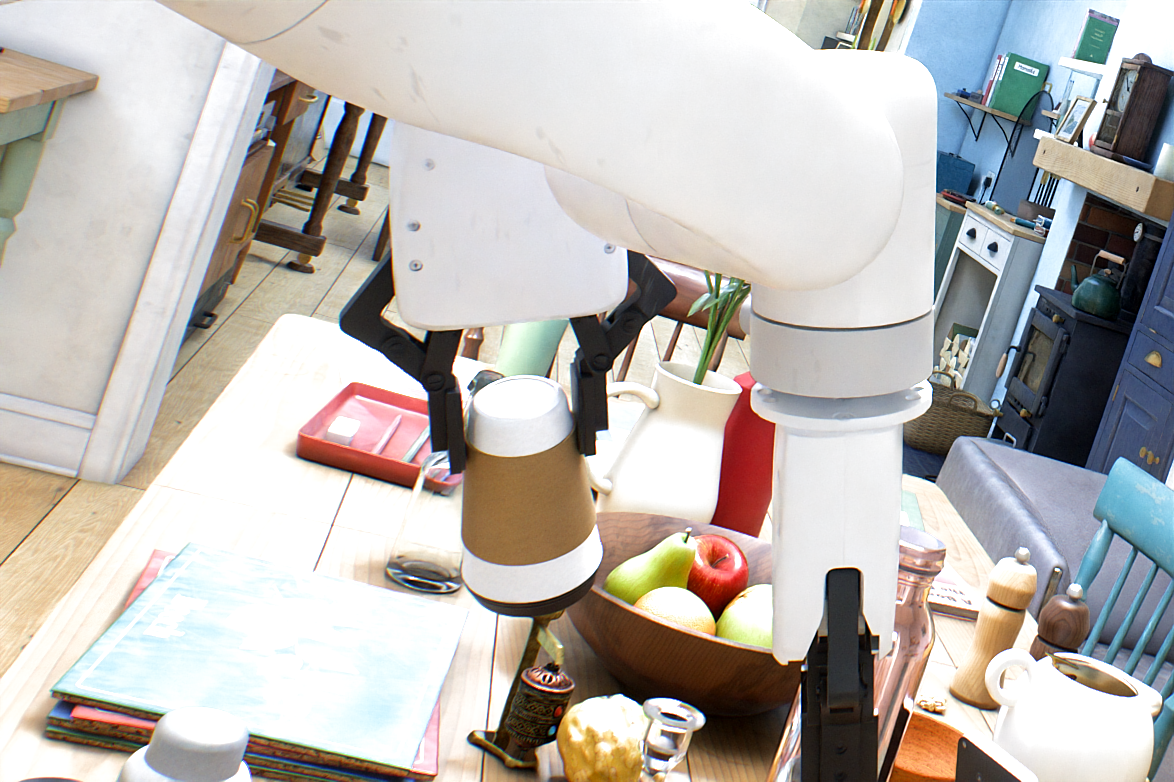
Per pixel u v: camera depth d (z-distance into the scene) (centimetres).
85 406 336.6
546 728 116.3
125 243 335.8
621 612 128.9
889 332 67.2
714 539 148.8
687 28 52.2
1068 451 577.8
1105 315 577.9
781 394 69.9
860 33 1199.7
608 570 147.2
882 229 59.2
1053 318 585.2
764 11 1305.1
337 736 108.2
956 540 216.5
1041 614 154.5
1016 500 262.6
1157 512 216.7
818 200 56.2
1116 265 616.8
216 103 336.2
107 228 334.6
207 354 444.7
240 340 467.6
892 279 67.0
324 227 656.5
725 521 174.1
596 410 79.9
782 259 56.2
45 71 313.8
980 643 160.1
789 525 66.4
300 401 181.4
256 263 561.6
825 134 56.1
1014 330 672.0
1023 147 847.6
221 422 166.3
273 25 47.4
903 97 66.2
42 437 333.2
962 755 113.9
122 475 341.2
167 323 338.2
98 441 336.0
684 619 134.4
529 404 78.7
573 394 80.6
